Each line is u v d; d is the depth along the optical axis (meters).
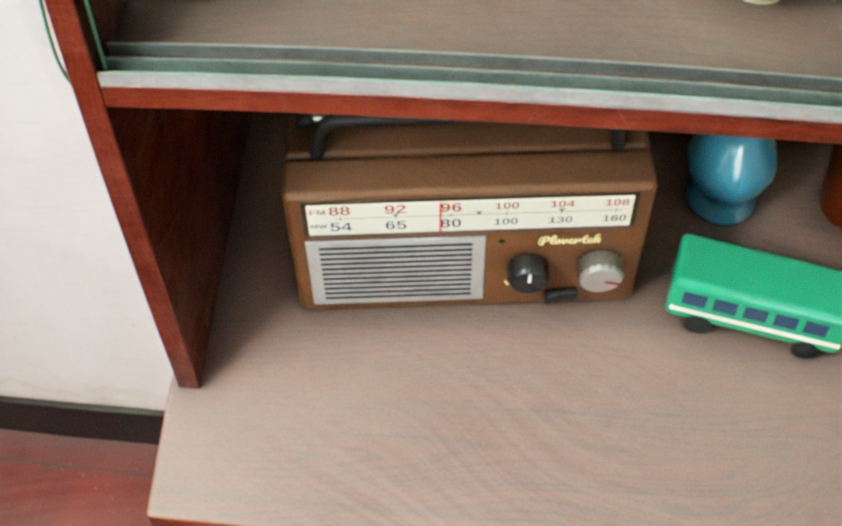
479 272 0.947
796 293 0.924
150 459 1.762
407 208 0.874
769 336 0.953
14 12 1.053
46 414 1.722
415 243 0.911
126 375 1.622
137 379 1.629
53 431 1.770
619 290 0.979
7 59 1.106
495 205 0.875
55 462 1.756
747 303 0.926
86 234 1.345
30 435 1.781
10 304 1.488
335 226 0.888
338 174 0.871
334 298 0.968
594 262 0.924
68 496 1.725
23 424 1.760
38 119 1.179
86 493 1.729
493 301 0.985
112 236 1.345
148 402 1.685
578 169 0.874
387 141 0.888
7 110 1.170
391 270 0.939
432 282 0.956
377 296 0.968
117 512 1.713
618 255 0.935
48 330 1.536
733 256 0.944
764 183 0.983
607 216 0.892
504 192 0.867
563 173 0.872
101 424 1.732
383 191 0.864
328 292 0.961
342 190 0.864
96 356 1.584
